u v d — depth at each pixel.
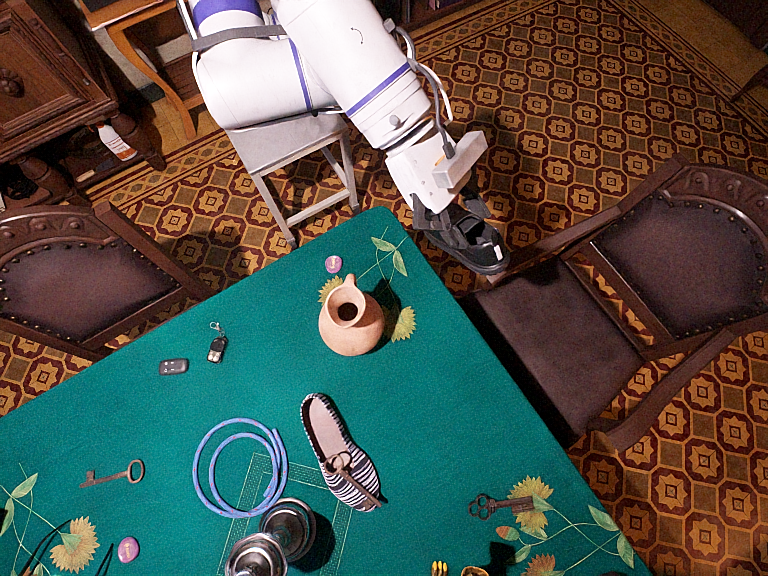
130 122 1.547
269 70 0.487
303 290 0.854
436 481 0.726
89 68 1.407
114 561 0.676
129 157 1.753
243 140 1.195
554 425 1.041
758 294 0.768
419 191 0.480
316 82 0.501
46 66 1.200
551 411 1.040
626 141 1.910
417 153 0.465
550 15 2.220
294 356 0.805
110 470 0.729
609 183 1.824
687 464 1.408
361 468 0.703
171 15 1.707
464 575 0.528
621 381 1.063
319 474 0.730
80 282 0.819
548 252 0.999
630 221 0.945
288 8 0.382
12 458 0.733
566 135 1.919
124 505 0.708
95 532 0.692
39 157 1.745
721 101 2.009
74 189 1.678
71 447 0.742
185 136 1.913
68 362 1.532
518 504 0.706
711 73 2.079
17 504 0.705
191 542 0.689
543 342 1.090
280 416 0.765
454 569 0.677
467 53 2.108
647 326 1.053
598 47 2.134
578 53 2.115
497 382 0.785
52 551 0.680
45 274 0.755
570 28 2.184
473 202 0.550
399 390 0.782
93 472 0.723
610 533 0.689
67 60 1.217
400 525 0.701
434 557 0.683
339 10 0.378
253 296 0.849
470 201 0.552
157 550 0.684
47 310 0.824
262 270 0.869
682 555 1.306
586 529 0.696
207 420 0.762
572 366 1.066
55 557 0.676
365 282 0.861
